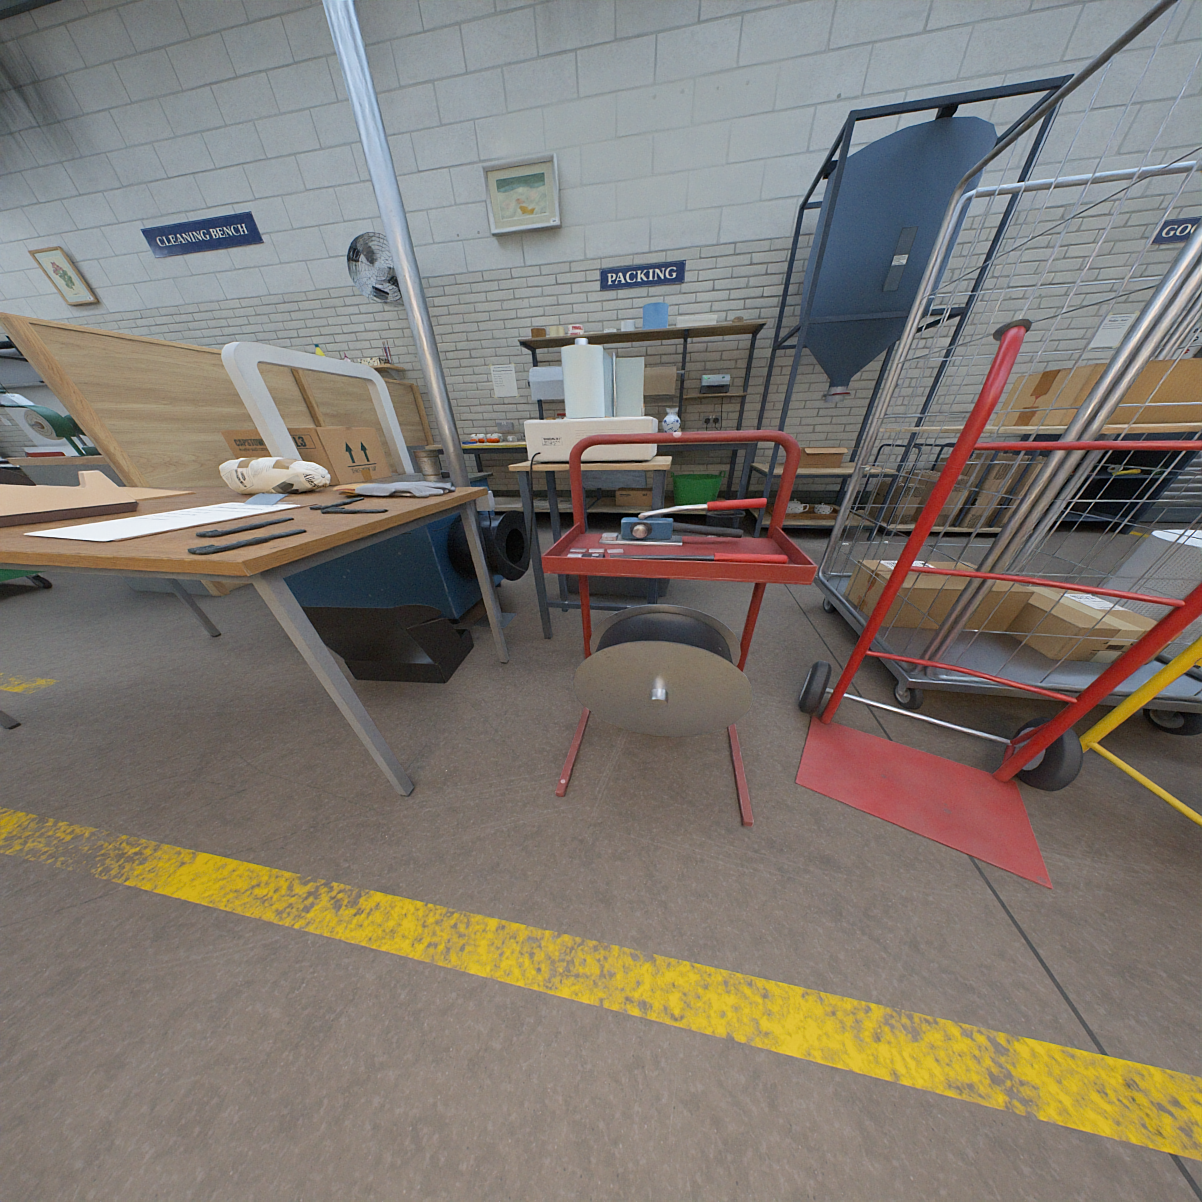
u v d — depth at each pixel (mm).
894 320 2046
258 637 1568
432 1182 413
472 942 608
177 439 1799
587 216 2523
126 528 616
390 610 955
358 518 665
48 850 764
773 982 555
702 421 3078
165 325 3450
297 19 2251
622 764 925
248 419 2088
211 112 2558
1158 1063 477
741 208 2374
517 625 1609
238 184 2757
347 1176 418
